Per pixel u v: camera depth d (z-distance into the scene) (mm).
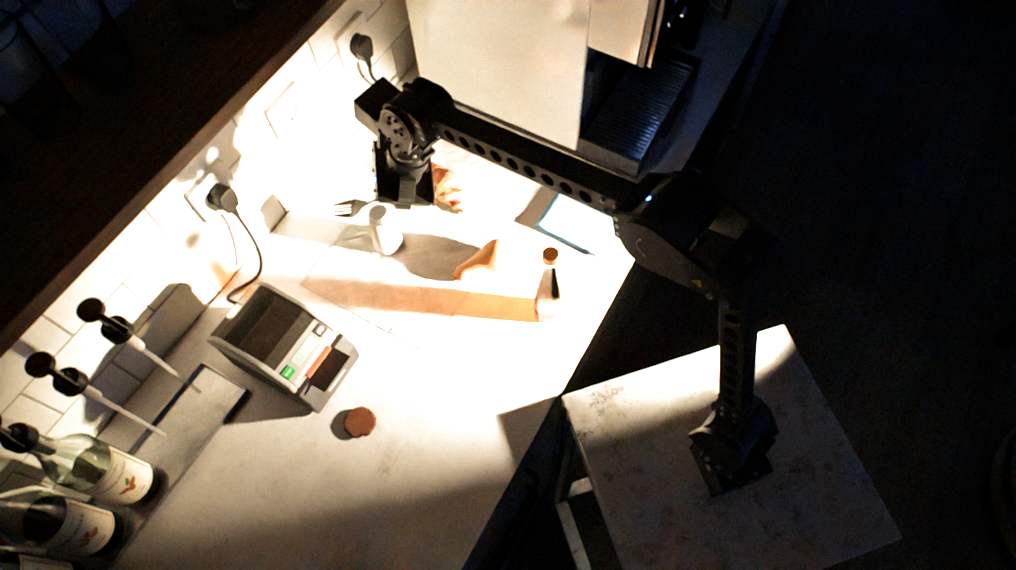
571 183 743
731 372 870
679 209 664
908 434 2035
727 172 2497
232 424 1153
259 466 1119
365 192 1376
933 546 1887
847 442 1087
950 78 2701
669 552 1013
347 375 1192
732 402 911
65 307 974
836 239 2357
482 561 1258
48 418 1035
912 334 2186
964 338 2178
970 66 2730
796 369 1145
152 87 791
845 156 2525
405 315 1245
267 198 1280
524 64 1258
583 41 1139
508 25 1198
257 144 1189
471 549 1055
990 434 2032
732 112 2101
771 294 2260
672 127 1446
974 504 1938
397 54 1465
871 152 2532
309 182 1380
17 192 722
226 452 1131
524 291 1266
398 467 1116
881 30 2831
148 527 1076
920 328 2196
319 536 1067
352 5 1256
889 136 2567
